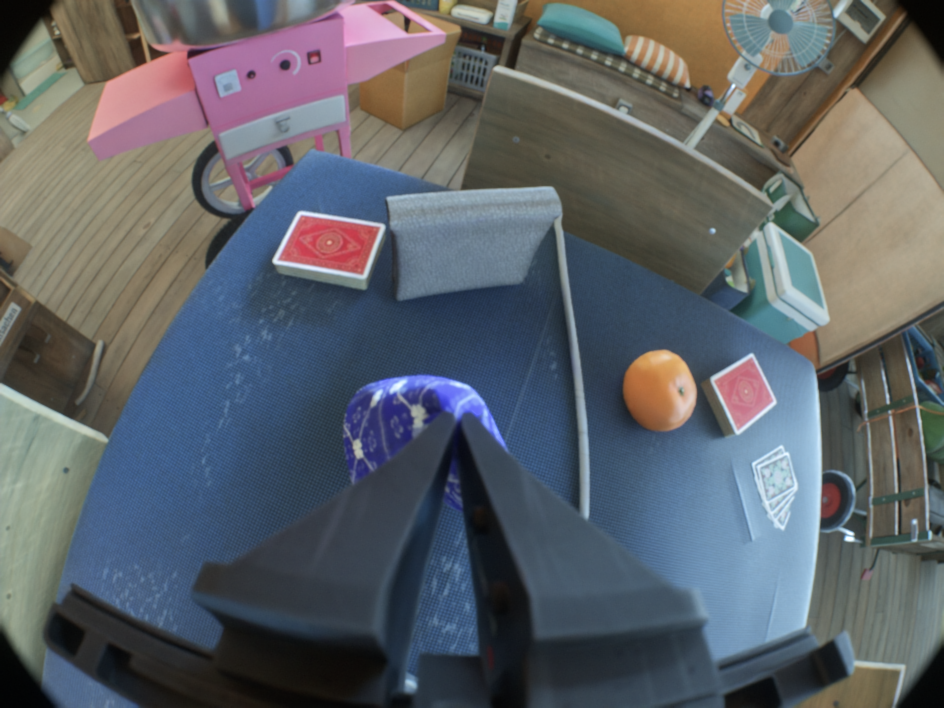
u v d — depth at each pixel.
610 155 0.382
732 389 0.326
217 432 0.245
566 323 0.335
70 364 0.804
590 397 0.313
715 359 0.357
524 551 0.051
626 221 0.442
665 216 0.417
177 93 0.477
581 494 0.272
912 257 0.762
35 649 0.156
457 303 0.327
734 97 1.284
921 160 0.691
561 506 0.063
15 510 0.176
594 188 0.421
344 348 0.292
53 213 1.060
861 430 1.396
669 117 1.430
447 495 0.206
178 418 0.240
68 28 1.023
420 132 1.568
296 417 0.263
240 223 0.779
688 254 0.446
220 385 0.259
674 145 0.346
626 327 0.350
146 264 1.069
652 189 0.397
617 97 1.448
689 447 0.311
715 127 1.355
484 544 0.069
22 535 0.180
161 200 1.192
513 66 1.733
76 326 0.915
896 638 0.903
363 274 0.303
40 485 0.210
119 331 0.954
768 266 1.156
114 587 0.173
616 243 0.472
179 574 0.195
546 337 0.329
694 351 0.355
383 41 0.632
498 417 0.292
